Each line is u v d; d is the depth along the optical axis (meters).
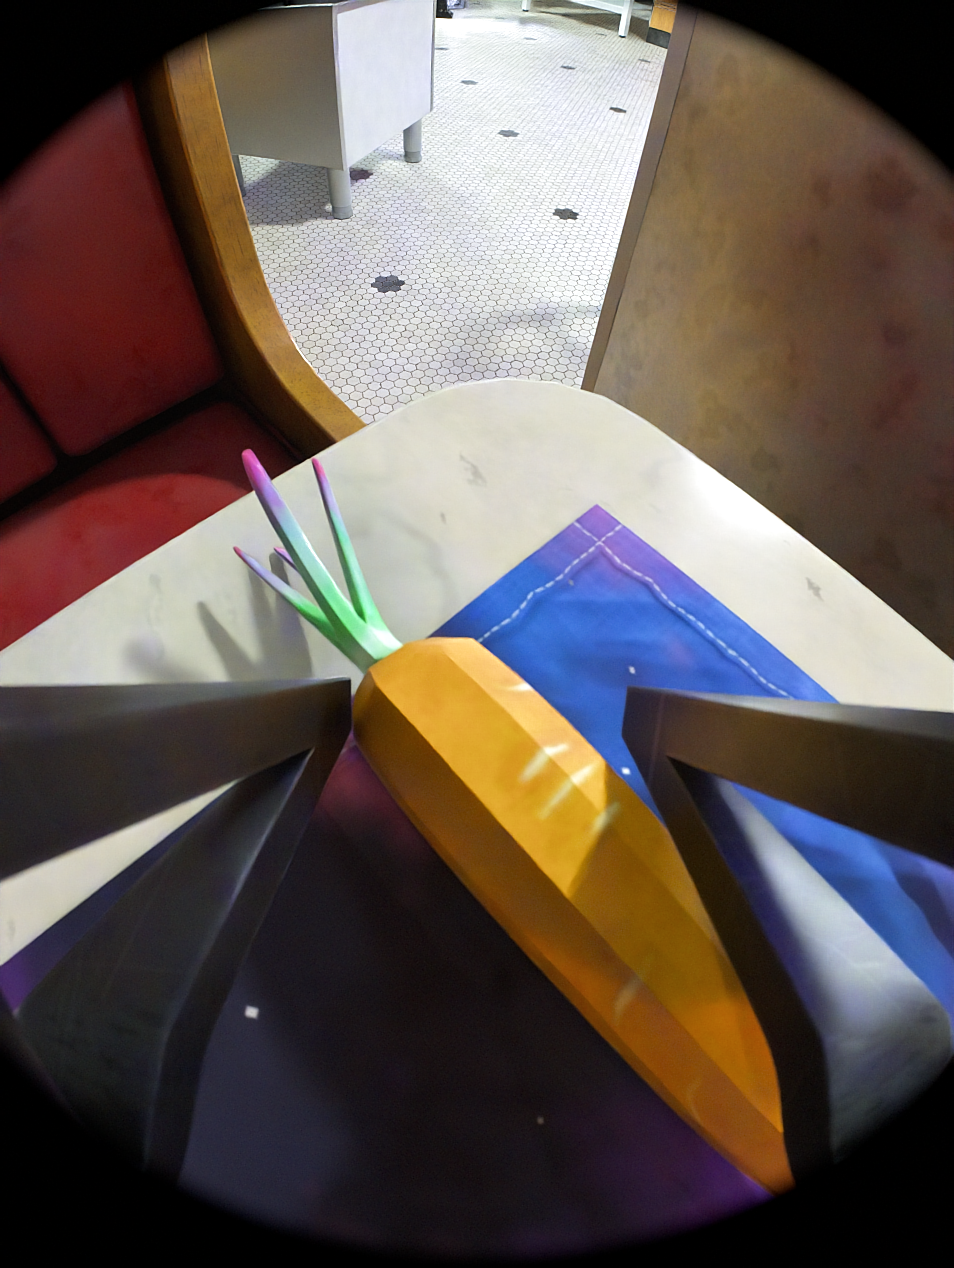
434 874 0.100
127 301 0.419
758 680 0.124
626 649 0.125
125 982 0.050
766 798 0.111
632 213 0.412
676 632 0.128
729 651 0.127
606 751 0.114
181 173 0.365
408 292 1.422
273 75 1.247
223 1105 0.080
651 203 0.391
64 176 0.322
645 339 0.462
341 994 0.090
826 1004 0.051
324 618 0.110
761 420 0.391
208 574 0.128
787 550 0.143
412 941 0.095
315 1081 0.083
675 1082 0.068
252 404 0.565
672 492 0.150
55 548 0.454
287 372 0.474
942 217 0.228
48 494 0.484
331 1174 0.077
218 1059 0.084
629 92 2.450
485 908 0.090
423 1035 0.088
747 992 0.061
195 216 0.393
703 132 0.325
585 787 0.081
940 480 0.292
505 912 0.080
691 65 0.304
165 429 0.528
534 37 2.946
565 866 0.075
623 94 2.421
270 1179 0.075
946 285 0.244
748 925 0.062
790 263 0.318
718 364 0.404
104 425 0.473
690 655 0.126
